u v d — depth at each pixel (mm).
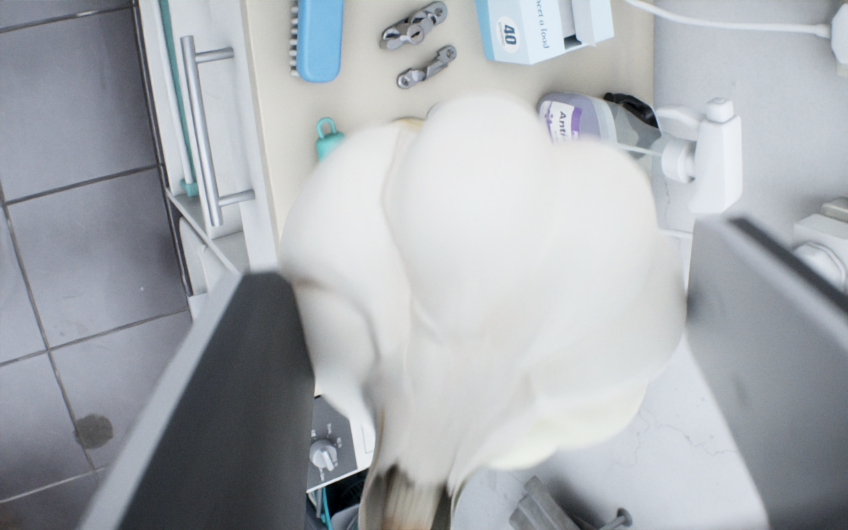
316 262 86
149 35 1070
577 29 542
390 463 73
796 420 64
